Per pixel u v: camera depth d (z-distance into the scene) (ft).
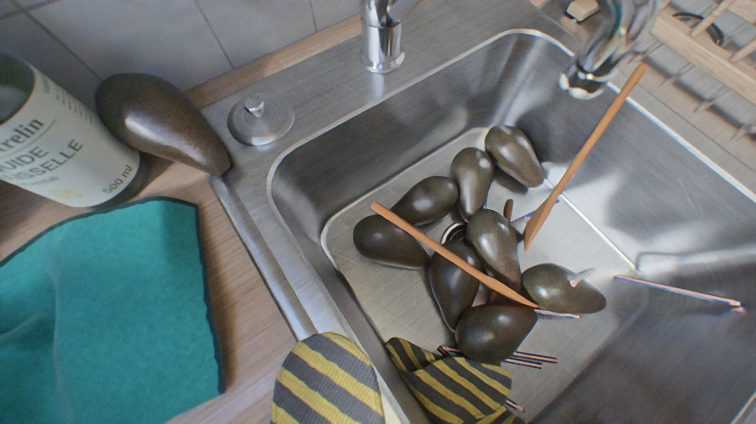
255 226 0.868
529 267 1.300
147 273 0.699
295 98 1.055
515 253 1.250
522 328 1.141
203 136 0.842
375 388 0.704
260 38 1.079
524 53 1.299
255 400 0.710
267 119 0.984
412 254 1.294
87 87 0.886
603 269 1.414
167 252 0.730
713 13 1.024
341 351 0.736
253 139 0.960
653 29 1.165
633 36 0.445
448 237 1.455
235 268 0.829
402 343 1.241
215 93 1.066
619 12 0.434
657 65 1.184
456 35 1.196
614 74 0.520
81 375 0.638
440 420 1.097
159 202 0.780
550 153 1.484
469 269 1.168
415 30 1.202
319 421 0.680
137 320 0.660
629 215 1.312
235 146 0.973
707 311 1.081
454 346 1.272
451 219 1.496
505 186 1.574
